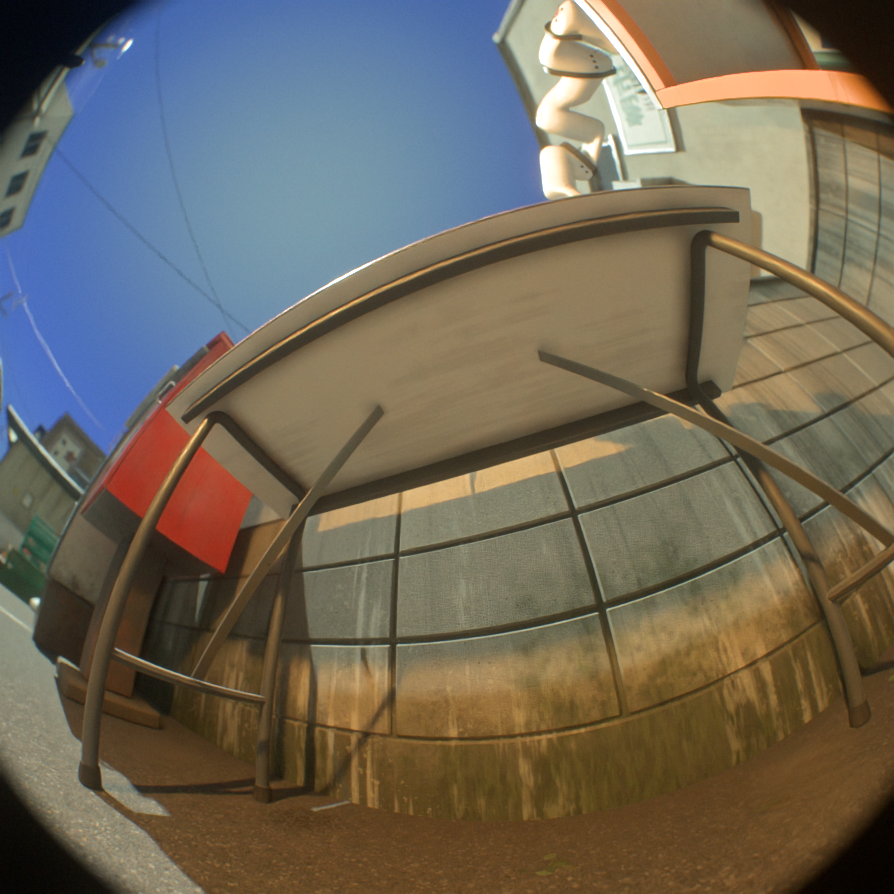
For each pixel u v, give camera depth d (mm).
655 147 1563
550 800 260
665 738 265
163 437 625
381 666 510
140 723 290
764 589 331
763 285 838
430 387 514
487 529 644
